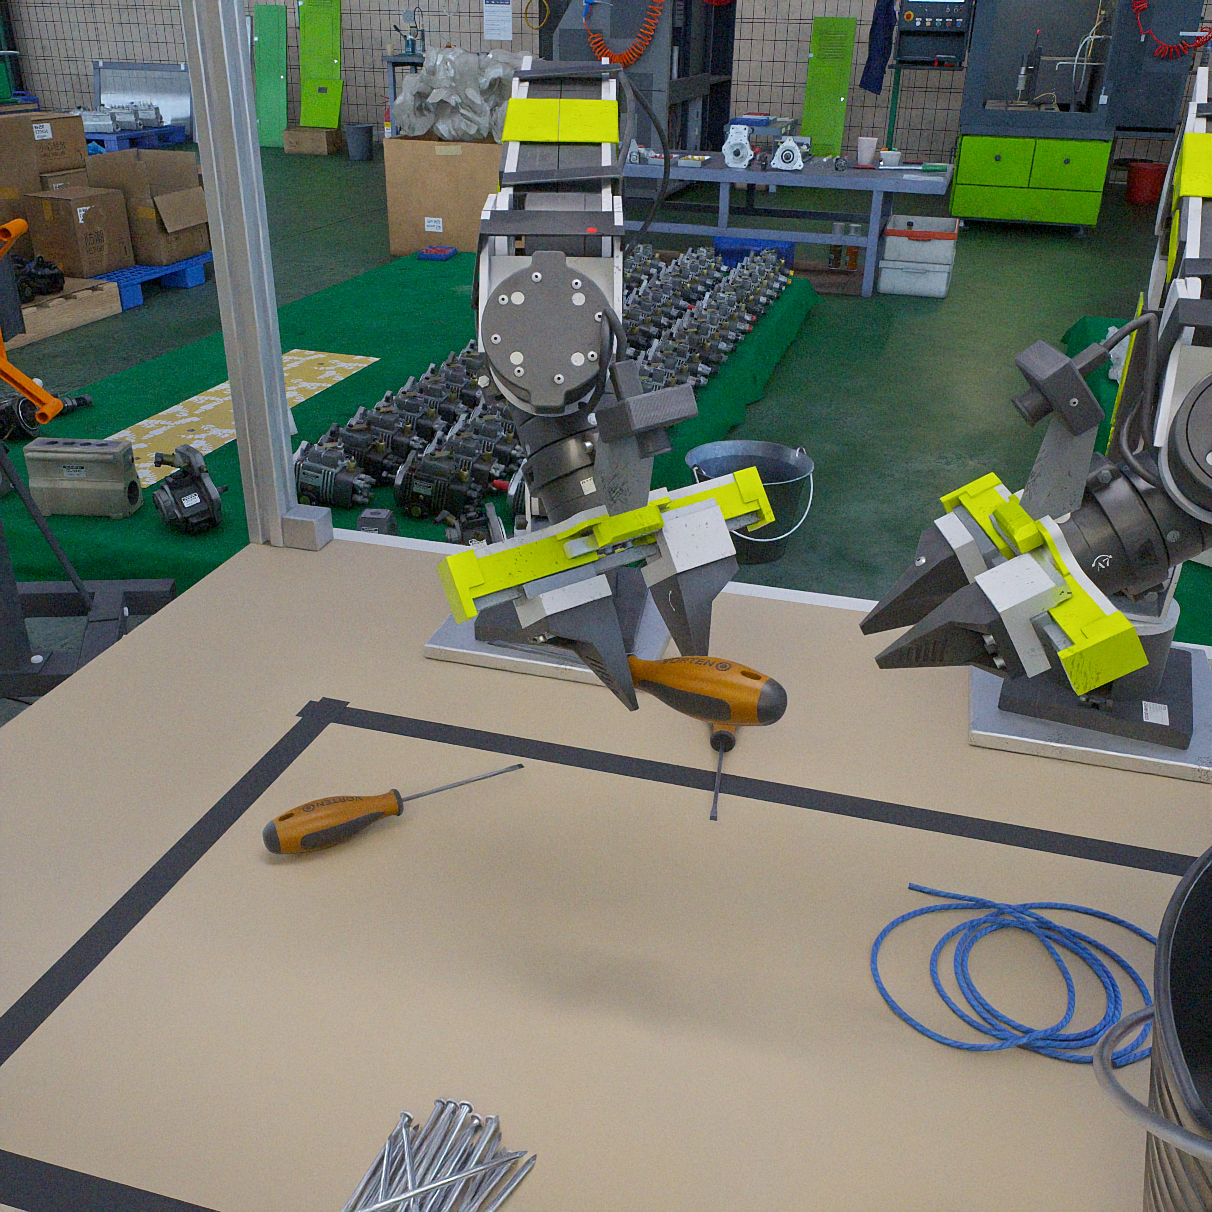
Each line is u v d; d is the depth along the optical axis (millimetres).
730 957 721
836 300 5686
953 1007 684
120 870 784
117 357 4600
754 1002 689
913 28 8898
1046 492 560
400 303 4843
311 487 2874
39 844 807
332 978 701
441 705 973
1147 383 540
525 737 933
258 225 1120
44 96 12296
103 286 5120
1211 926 474
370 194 8489
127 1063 643
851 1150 601
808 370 4592
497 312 547
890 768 903
